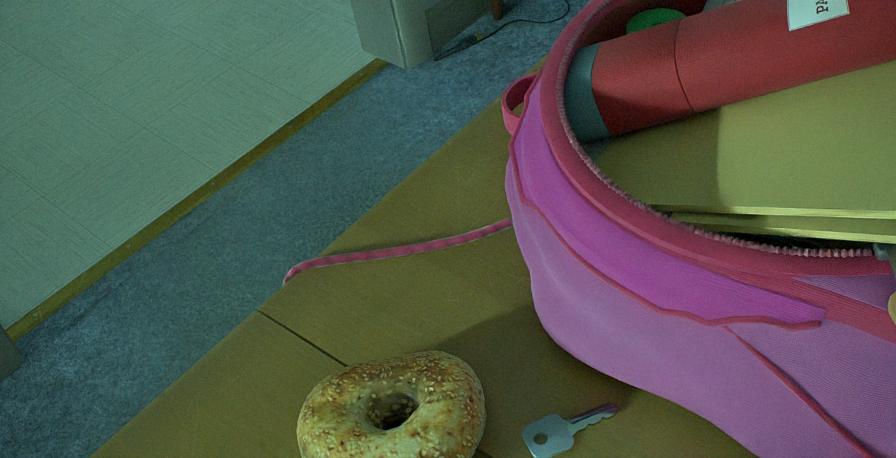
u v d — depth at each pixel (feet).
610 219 1.759
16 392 5.337
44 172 6.578
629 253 1.727
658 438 1.769
